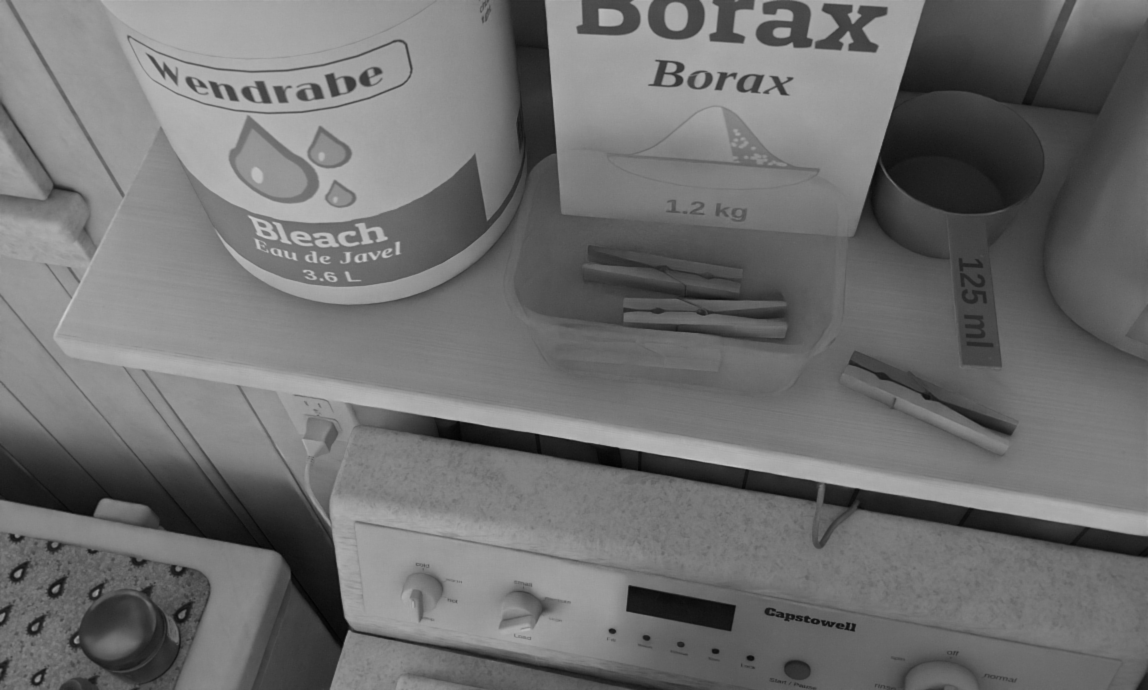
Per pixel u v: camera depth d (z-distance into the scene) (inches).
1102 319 19.02
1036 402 19.09
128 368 42.36
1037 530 38.68
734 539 36.58
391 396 19.74
